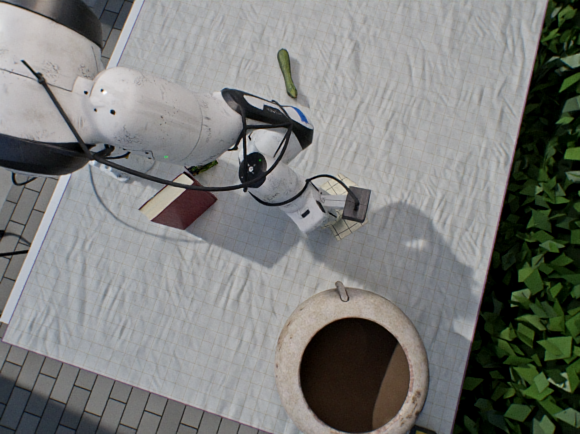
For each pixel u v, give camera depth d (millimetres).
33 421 1544
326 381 807
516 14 985
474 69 960
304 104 948
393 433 591
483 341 1147
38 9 300
